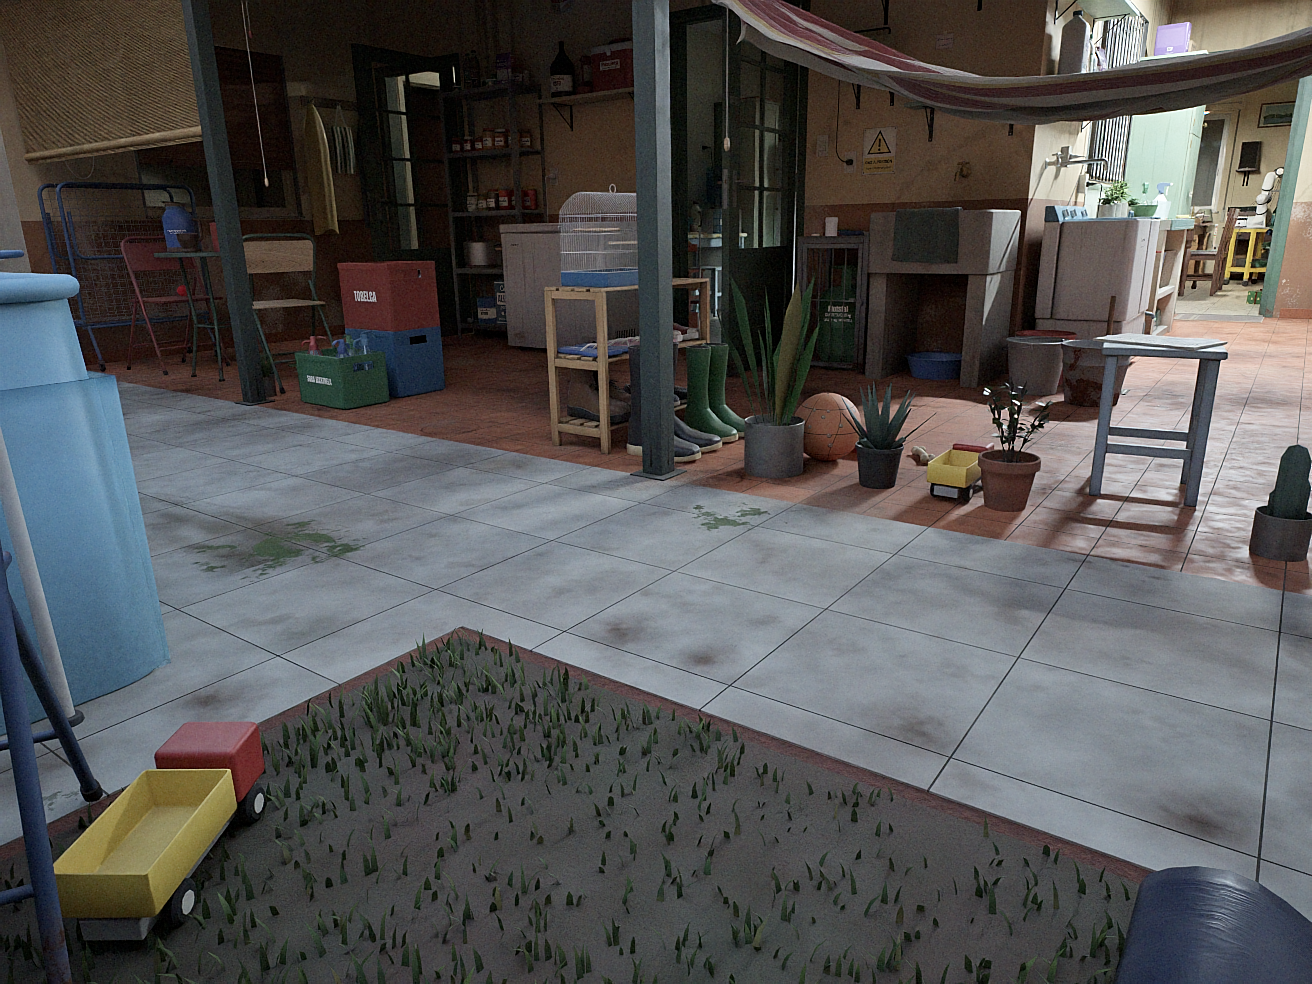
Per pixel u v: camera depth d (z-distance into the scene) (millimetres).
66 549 1512
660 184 2672
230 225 4116
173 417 4059
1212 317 7336
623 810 1248
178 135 4227
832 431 2958
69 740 1192
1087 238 4494
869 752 1377
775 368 2913
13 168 5324
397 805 1267
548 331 3261
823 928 1031
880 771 1328
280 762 1377
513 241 5843
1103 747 1378
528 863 1146
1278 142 11355
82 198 5329
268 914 1068
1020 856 1142
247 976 950
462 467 3098
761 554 2220
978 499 2630
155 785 1167
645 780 1315
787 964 982
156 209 6084
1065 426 3549
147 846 1100
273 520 2558
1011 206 4603
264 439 3584
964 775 1315
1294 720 1443
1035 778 1305
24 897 894
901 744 1396
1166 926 940
